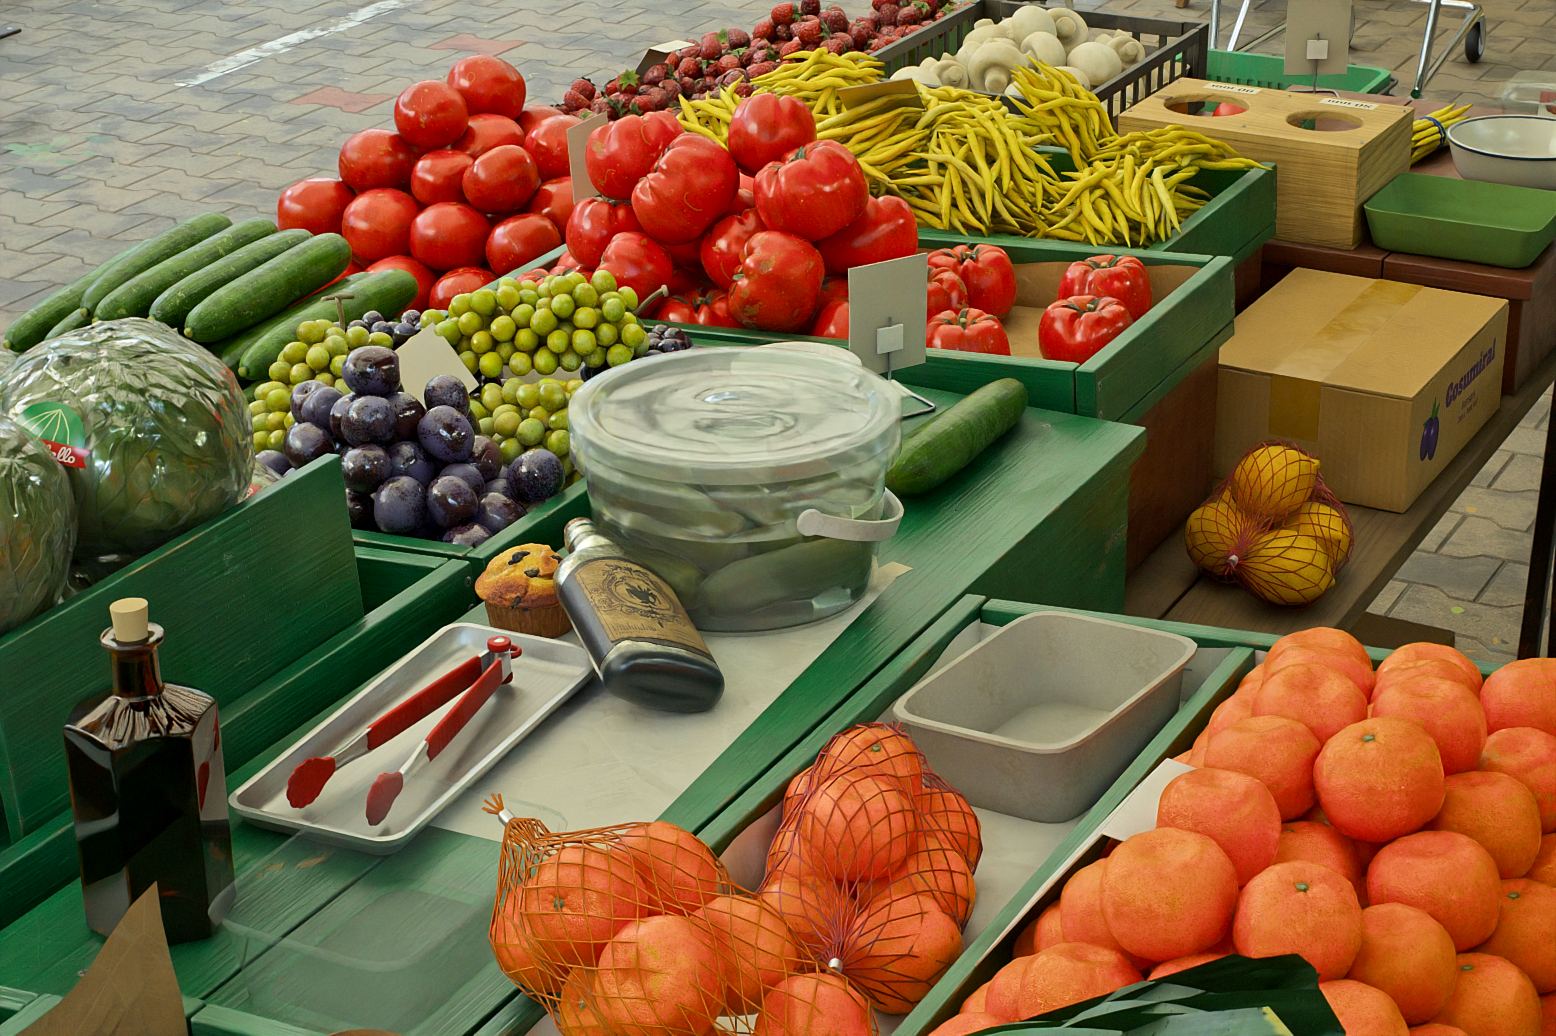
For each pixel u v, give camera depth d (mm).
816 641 1973
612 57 7062
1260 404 2680
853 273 2309
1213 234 2784
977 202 2759
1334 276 2910
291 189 2987
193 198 6040
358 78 6905
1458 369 2720
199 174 6197
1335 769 1448
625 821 1749
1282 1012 1021
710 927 1436
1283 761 1467
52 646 1712
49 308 2708
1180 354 2515
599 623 1866
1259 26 7269
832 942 1552
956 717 1863
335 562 1945
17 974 1601
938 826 1678
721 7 7517
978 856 1682
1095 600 2318
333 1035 1366
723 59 3496
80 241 5782
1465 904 1403
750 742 1840
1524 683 1586
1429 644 1756
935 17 3586
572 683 1879
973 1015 1396
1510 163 3032
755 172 2586
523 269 2731
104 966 1411
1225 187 2939
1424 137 3216
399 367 2175
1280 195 2961
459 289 2858
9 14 7523
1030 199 2766
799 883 1590
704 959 1412
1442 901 1404
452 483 2116
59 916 1657
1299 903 1330
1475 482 4584
